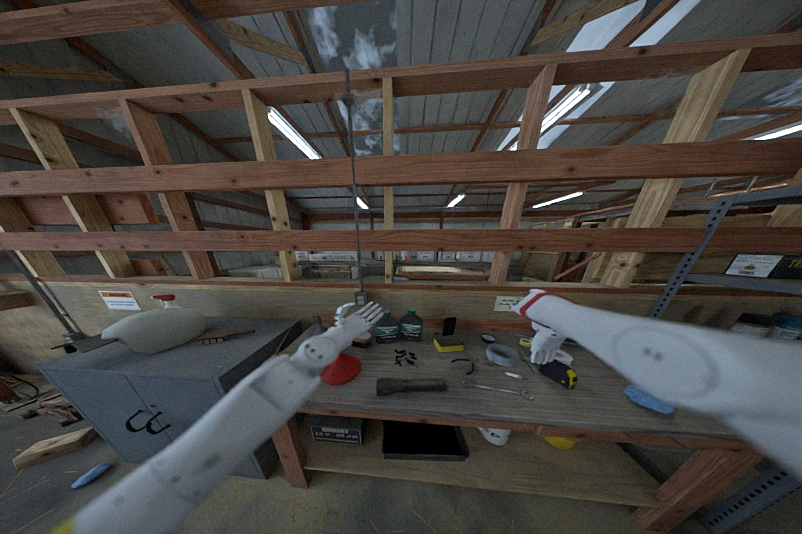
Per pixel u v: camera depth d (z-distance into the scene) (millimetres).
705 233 659
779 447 86
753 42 514
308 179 709
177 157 2501
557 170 630
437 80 621
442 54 1768
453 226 5431
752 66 572
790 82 1963
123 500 131
